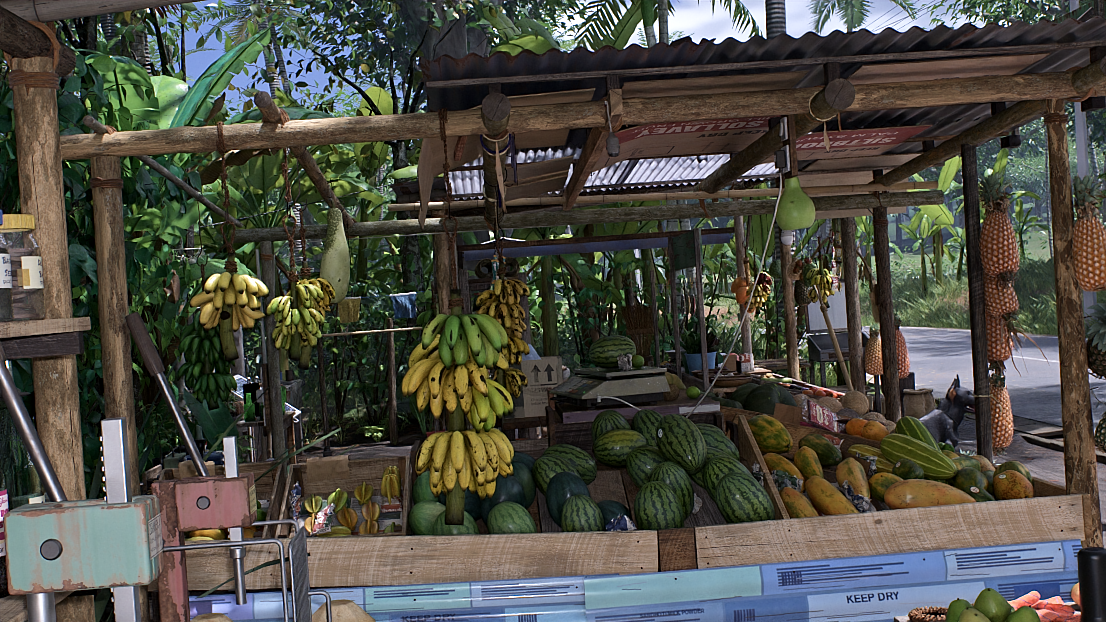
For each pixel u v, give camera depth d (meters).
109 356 4.204
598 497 4.742
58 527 1.431
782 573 4.322
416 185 8.028
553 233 18.320
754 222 16.067
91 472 7.453
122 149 4.194
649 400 5.301
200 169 11.551
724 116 4.329
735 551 4.331
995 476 4.682
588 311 15.936
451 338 4.132
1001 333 5.399
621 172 6.347
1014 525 4.375
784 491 4.538
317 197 15.535
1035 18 34.131
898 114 5.450
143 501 1.448
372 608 4.267
